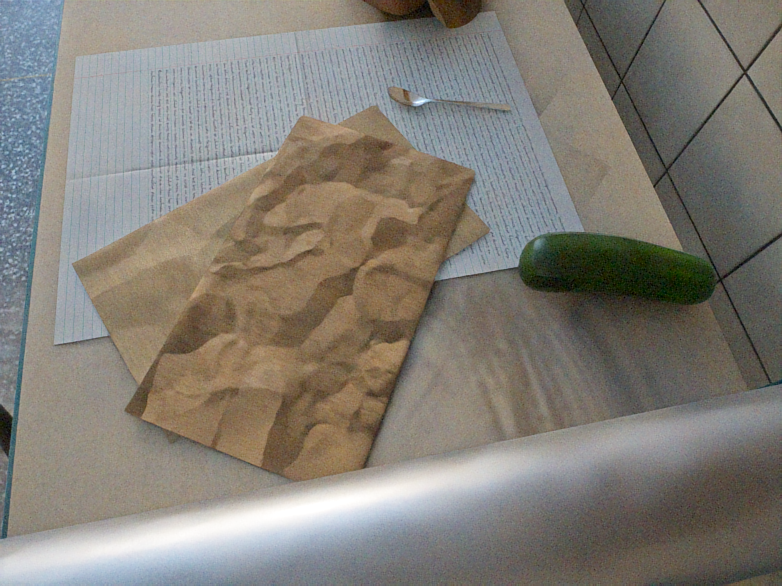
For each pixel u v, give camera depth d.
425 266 0.407
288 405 0.360
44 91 1.636
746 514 0.233
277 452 0.347
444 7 0.519
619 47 0.684
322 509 0.234
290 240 0.413
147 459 0.343
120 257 0.402
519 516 0.228
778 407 0.265
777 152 0.472
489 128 0.473
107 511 0.329
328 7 0.533
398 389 0.370
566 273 0.366
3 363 1.269
